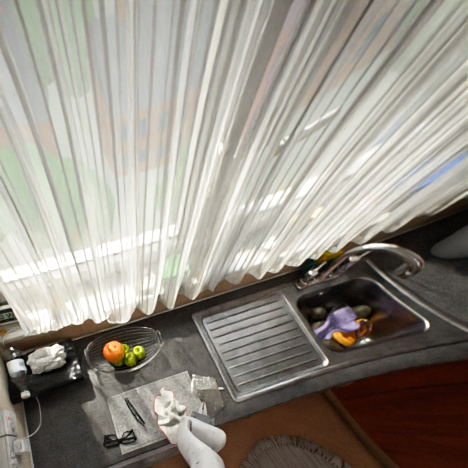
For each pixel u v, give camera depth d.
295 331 1.277
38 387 1.057
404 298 1.317
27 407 1.149
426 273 1.361
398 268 1.379
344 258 1.215
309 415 2.010
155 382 1.178
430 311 1.288
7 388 1.054
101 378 1.193
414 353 1.221
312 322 1.428
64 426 1.116
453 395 1.432
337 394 1.889
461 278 1.342
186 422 0.789
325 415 2.010
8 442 0.848
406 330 1.312
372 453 1.924
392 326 1.351
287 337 1.266
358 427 1.924
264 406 1.137
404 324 1.319
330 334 1.412
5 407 0.984
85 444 1.088
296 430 1.971
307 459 1.895
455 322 1.263
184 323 1.294
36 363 1.043
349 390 1.797
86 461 1.064
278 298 1.347
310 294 1.358
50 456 1.073
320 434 1.961
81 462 1.063
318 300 1.462
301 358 1.225
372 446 1.901
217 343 1.259
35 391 1.054
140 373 1.199
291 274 1.391
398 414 1.620
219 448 0.787
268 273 1.335
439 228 1.443
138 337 1.269
